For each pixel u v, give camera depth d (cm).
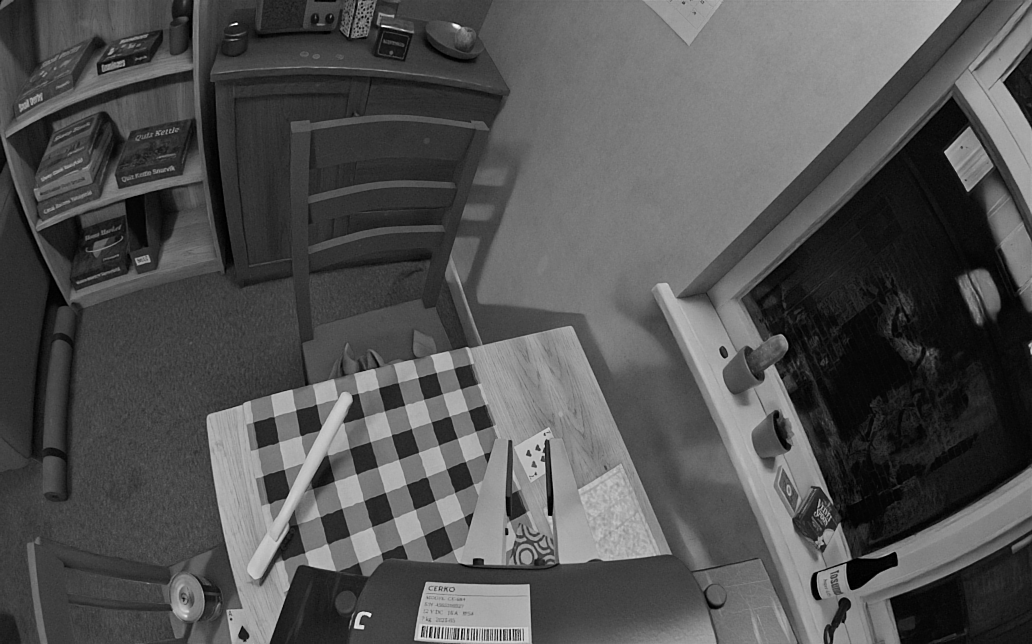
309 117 82.1
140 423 70.9
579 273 104.9
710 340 83.2
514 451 66.6
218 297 104.5
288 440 45.8
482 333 152.6
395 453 54.8
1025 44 20.3
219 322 102.1
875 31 38.8
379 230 76.5
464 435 62.6
